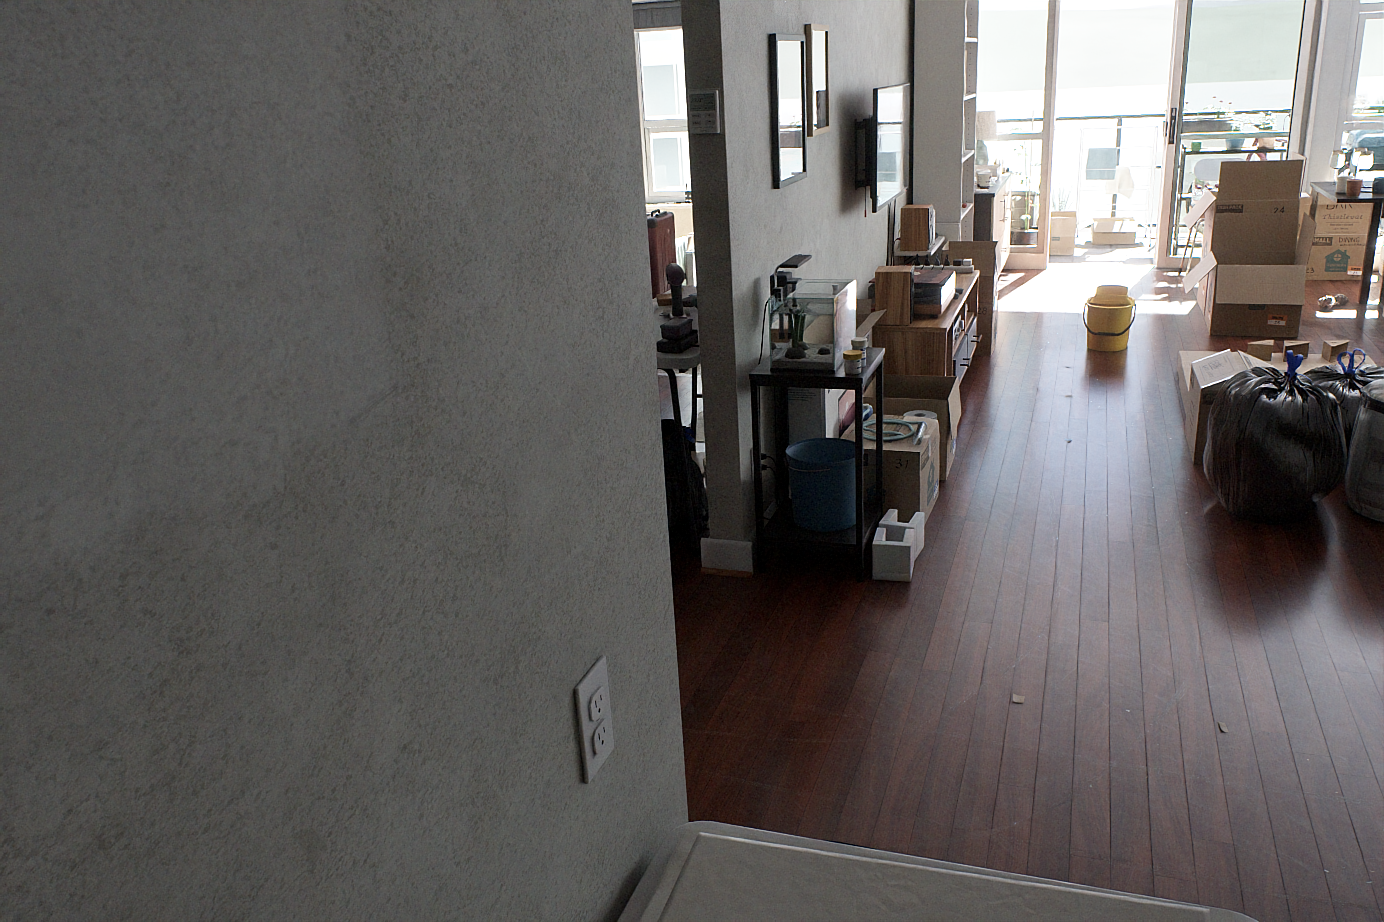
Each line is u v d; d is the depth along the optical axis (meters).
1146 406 5.250
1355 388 4.280
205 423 0.615
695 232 3.395
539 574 1.016
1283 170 6.518
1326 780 2.529
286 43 0.656
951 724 2.830
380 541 0.778
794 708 2.941
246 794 0.664
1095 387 5.592
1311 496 3.780
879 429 3.809
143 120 0.561
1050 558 3.728
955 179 6.379
